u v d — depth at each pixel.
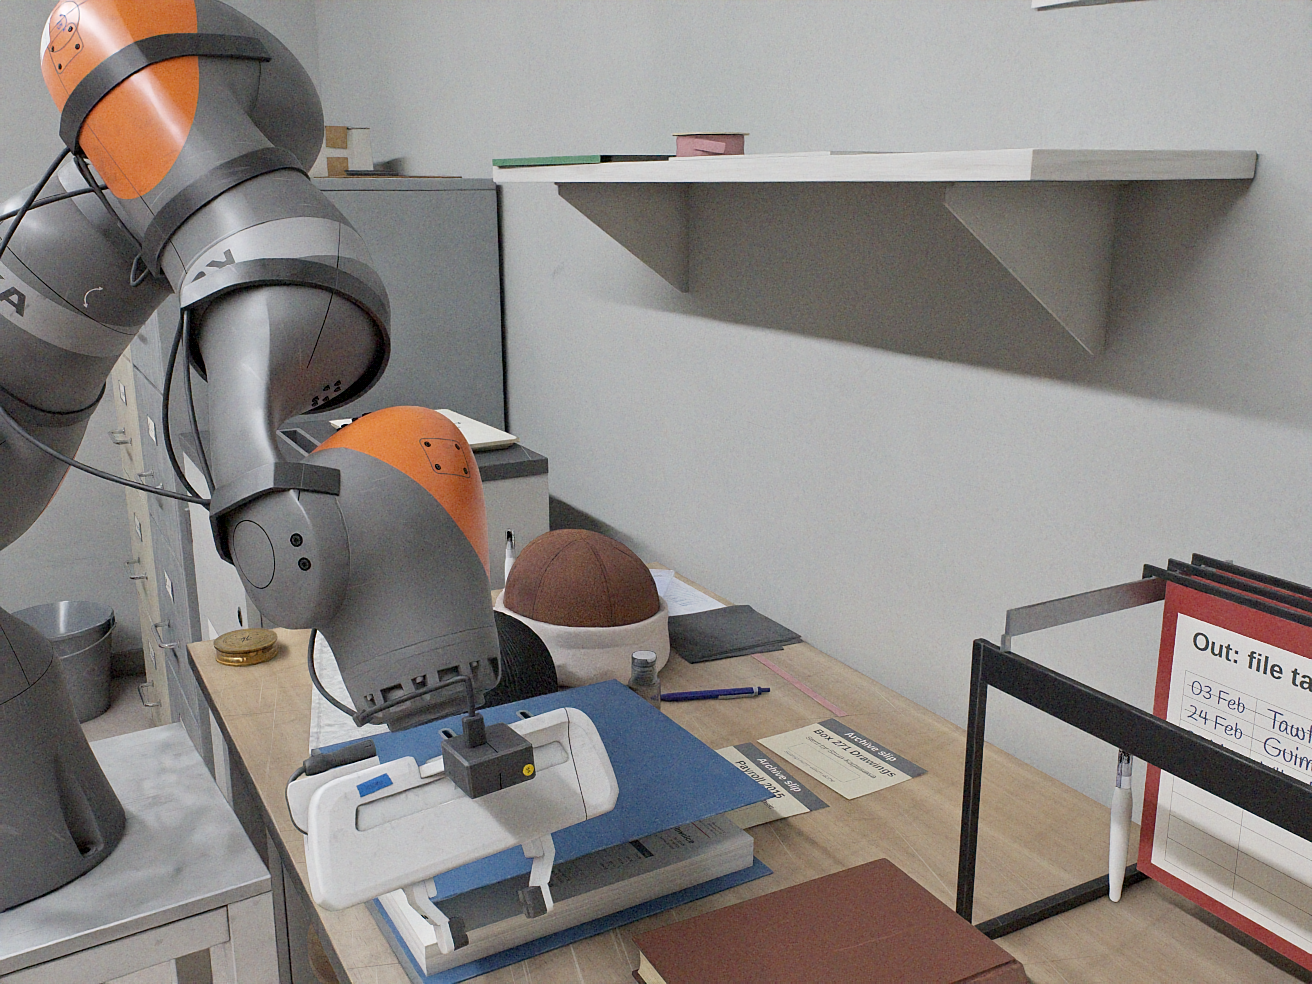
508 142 2.233
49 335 0.936
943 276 1.275
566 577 1.404
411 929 0.922
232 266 0.796
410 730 1.141
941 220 1.268
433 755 1.091
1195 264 1.013
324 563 0.715
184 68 0.825
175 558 2.237
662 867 0.997
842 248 1.417
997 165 0.866
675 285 1.716
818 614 1.551
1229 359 0.996
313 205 0.834
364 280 0.829
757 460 1.631
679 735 1.129
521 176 1.601
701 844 1.031
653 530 1.920
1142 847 0.966
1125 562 1.114
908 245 1.317
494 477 1.801
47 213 0.917
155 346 2.093
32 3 2.941
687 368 1.764
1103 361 1.107
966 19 1.204
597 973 0.909
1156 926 0.967
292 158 0.852
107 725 3.069
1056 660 1.203
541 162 1.531
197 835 1.156
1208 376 1.015
